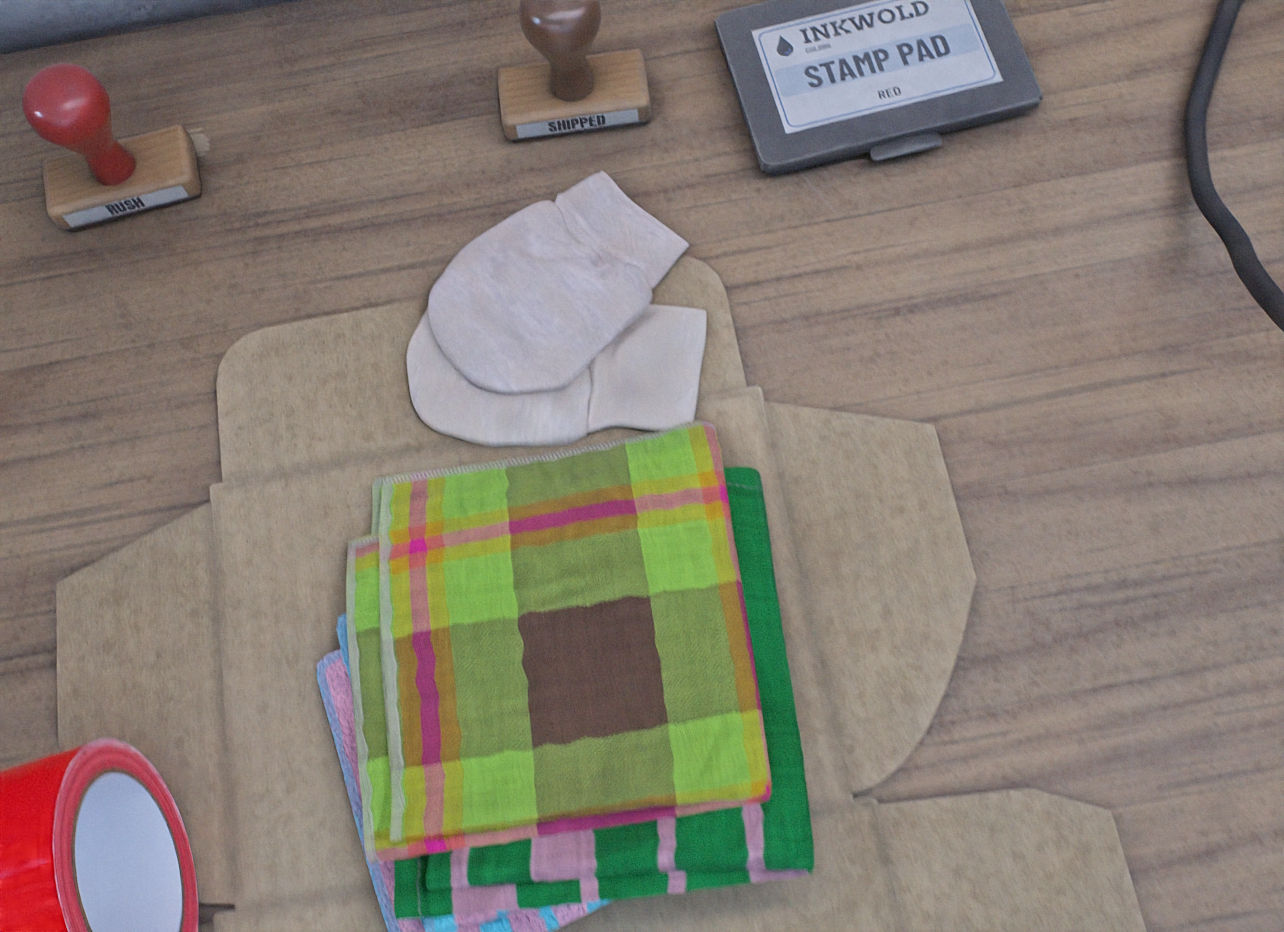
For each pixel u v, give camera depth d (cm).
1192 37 57.9
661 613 47.7
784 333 54.3
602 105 56.6
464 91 59.6
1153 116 56.6
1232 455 51.1
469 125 58.9
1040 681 48.6
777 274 55.2
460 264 55.1
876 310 54.3
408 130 59.1
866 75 56.8
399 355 54.8
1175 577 49.6
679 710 46.4
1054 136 56.6
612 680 47.0
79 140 52.8
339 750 48.7
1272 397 51.8
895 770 47.9
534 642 47.7
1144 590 49.5
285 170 58.8
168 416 54.9
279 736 49.6
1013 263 54.6
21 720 50.8
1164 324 53.2
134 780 45.7
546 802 45.1
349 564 50.8
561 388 53.1
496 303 54.2
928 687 48.5
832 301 54.6
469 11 61.1
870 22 57.7
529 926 45.8
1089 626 49.2
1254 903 45.4
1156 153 56.0
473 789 45.8
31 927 39.3
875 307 54.4
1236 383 52.1
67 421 55.2
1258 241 54.2
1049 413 52.2
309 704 49.9
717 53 59.3
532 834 45.4
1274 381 52.0
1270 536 49.9
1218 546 49.9
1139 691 48.2
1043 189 55.7
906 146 55.9
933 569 50.0
